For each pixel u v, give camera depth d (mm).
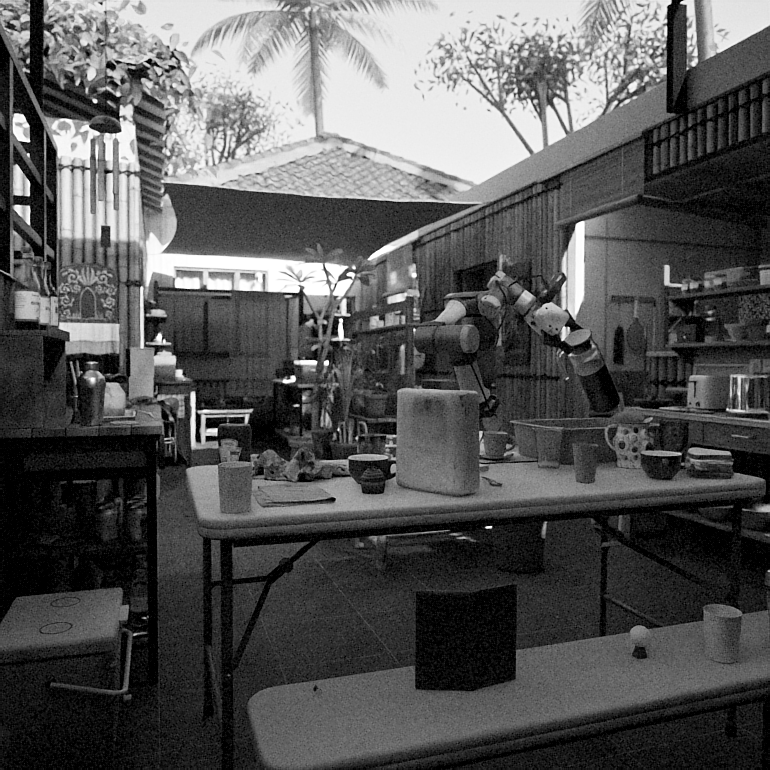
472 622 1252
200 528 1374
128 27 4912
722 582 3220
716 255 6664
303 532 1404
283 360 9071
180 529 4213
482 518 1537
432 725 1137
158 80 4979
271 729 1122
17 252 3328
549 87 13043
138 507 2211
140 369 3313
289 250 8322
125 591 2662
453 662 1256
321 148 12319
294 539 1426
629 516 3857
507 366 6244
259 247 8234
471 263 6942
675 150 4204
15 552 2044
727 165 5411
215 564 3490
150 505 2168
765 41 3590
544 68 12405
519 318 5923
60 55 4728
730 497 1770
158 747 1823
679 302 3968
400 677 1312
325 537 1448
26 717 1636
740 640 1485
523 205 5985
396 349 4532
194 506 1510
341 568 3436
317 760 1035
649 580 3253
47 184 3353
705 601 2963
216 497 1567
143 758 1771
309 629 2648
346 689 1263
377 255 10819
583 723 1174
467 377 1817
